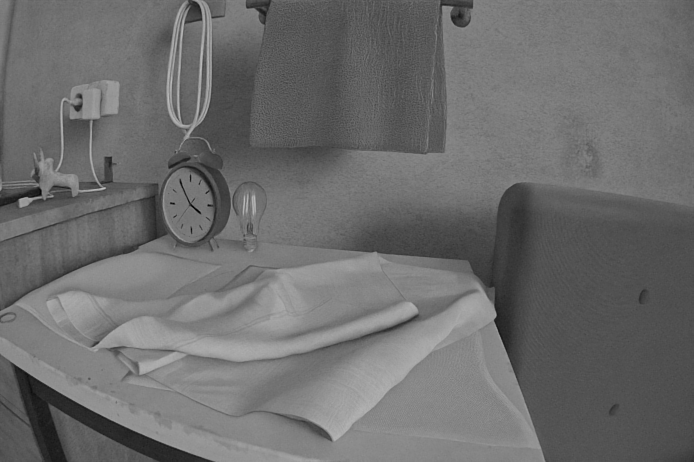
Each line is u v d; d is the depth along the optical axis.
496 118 0.760
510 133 0.759
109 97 0.739
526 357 0.517
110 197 0.626
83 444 0.534
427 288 0.537
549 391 0.518
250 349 0.332
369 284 0.540
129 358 0.298
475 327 0.420
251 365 0.334
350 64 0.571
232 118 0.861
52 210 0.481
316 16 0.574
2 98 1.016
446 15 0.742
